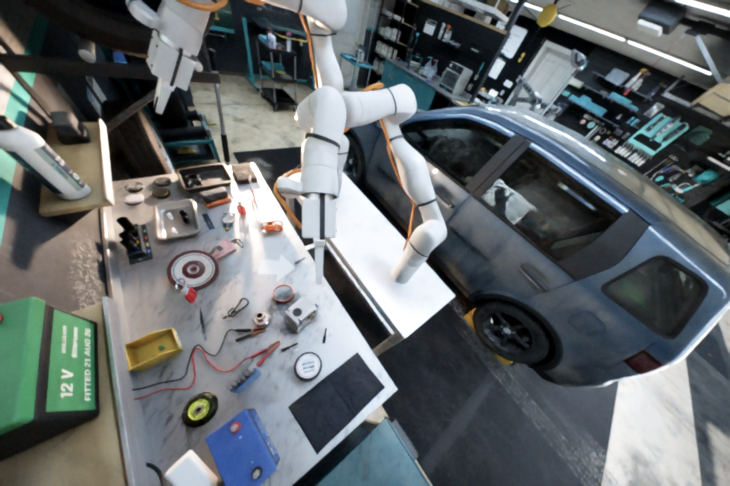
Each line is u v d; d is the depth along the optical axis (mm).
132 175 1176
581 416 1705
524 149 1246
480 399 1566
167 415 488
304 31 3454
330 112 359
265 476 411
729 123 2974
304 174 374
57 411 208
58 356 231
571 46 4181
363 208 1137
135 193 819
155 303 620
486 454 1356
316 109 349
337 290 1781
